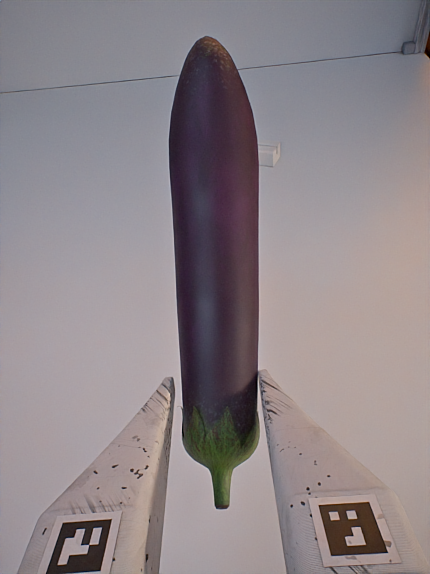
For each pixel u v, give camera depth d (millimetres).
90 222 576
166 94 853
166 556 294
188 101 219
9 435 369
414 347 390
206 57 218
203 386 175
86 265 515
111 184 638
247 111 222
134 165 670
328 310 430
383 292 439
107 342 429
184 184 209
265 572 282
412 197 544
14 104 893
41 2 827
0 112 870
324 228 519
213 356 178
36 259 532
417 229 501
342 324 416
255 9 831
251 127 222
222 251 195
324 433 144
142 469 135
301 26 851
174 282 480
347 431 342
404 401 355
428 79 778
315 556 105
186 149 213
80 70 912
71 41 873
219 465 171
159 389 179
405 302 427
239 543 295
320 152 642
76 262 521
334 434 341
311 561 104
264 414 167
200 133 212
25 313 469
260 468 329
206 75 217
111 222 571
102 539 113
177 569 289
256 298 198
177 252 206
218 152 209
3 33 865
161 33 861
